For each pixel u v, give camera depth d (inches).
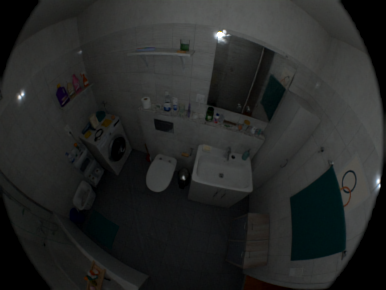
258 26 22.83
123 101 57.41
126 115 64.61
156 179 58.02
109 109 64.64
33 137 19.31
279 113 36.72
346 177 9.19
